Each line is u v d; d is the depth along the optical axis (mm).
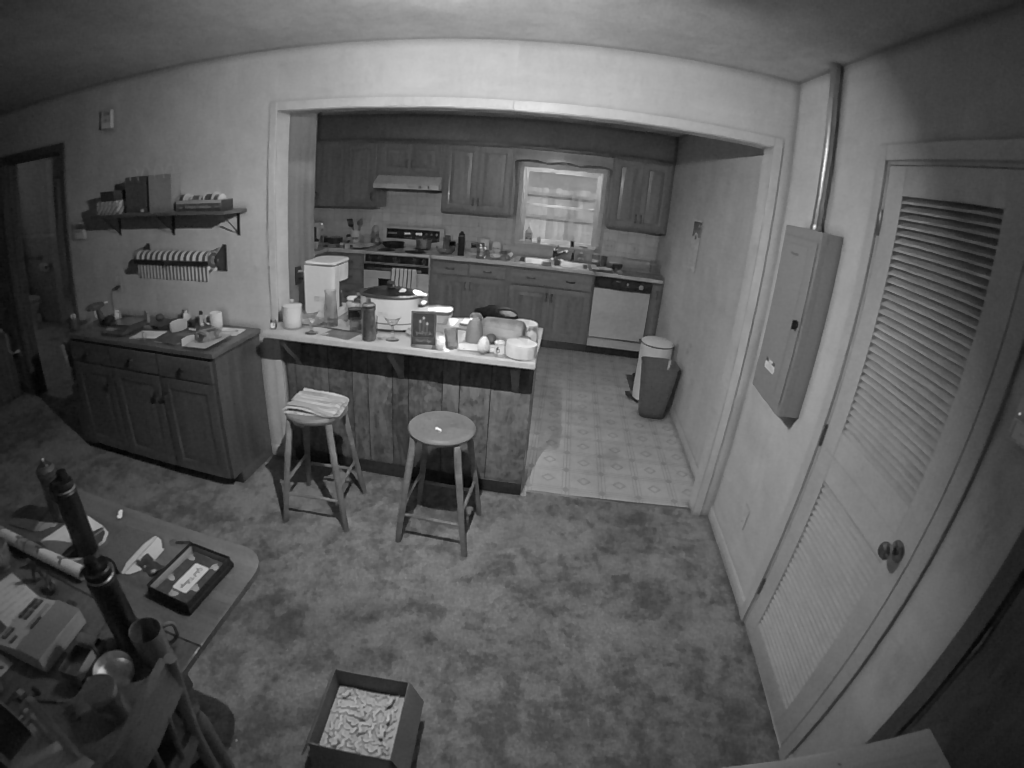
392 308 2601
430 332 2486
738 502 2413
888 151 1280
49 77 1841
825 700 1233
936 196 1069
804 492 1747
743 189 2789
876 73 1308
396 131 5096
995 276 850
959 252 1005
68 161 2480
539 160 5081
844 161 1595
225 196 2398
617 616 2084
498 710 1602
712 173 3490
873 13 1006
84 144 2428
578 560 2432
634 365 5267
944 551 928
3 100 2028
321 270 2694
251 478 2771
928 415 1099
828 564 1483
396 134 5108
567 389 4503
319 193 5465
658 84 2054
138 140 2394
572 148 4970
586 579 2304
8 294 2938
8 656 702
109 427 2629
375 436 2918
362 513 2619
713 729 1519
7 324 3050
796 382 1844
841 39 1277
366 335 2481
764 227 2215
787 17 1243
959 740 673
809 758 739
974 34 802
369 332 2477
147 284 2735
